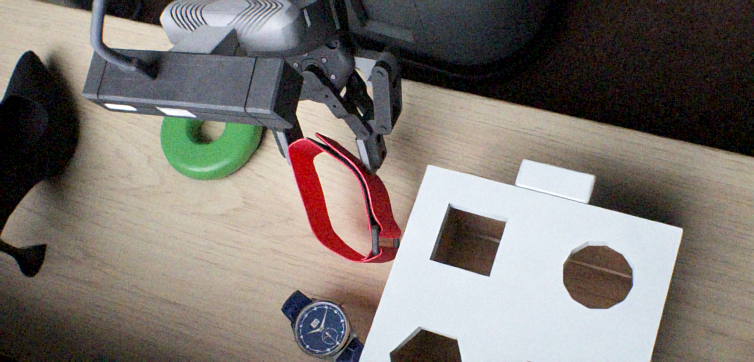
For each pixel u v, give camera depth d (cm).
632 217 49.0
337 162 67.4
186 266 66.8
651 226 48.6
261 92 39.5
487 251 61.4
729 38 129.0
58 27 78.7
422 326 49.3
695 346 56.8
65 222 70.7
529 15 123.7
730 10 130.7
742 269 57.9
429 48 129.7
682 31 131.1
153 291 66.6
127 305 66.7
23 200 72.4
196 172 67.6
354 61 52.0
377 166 58.5
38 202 72.0
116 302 67.0
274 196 67.5
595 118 128.8
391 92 52.6
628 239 48.6
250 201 67.7
